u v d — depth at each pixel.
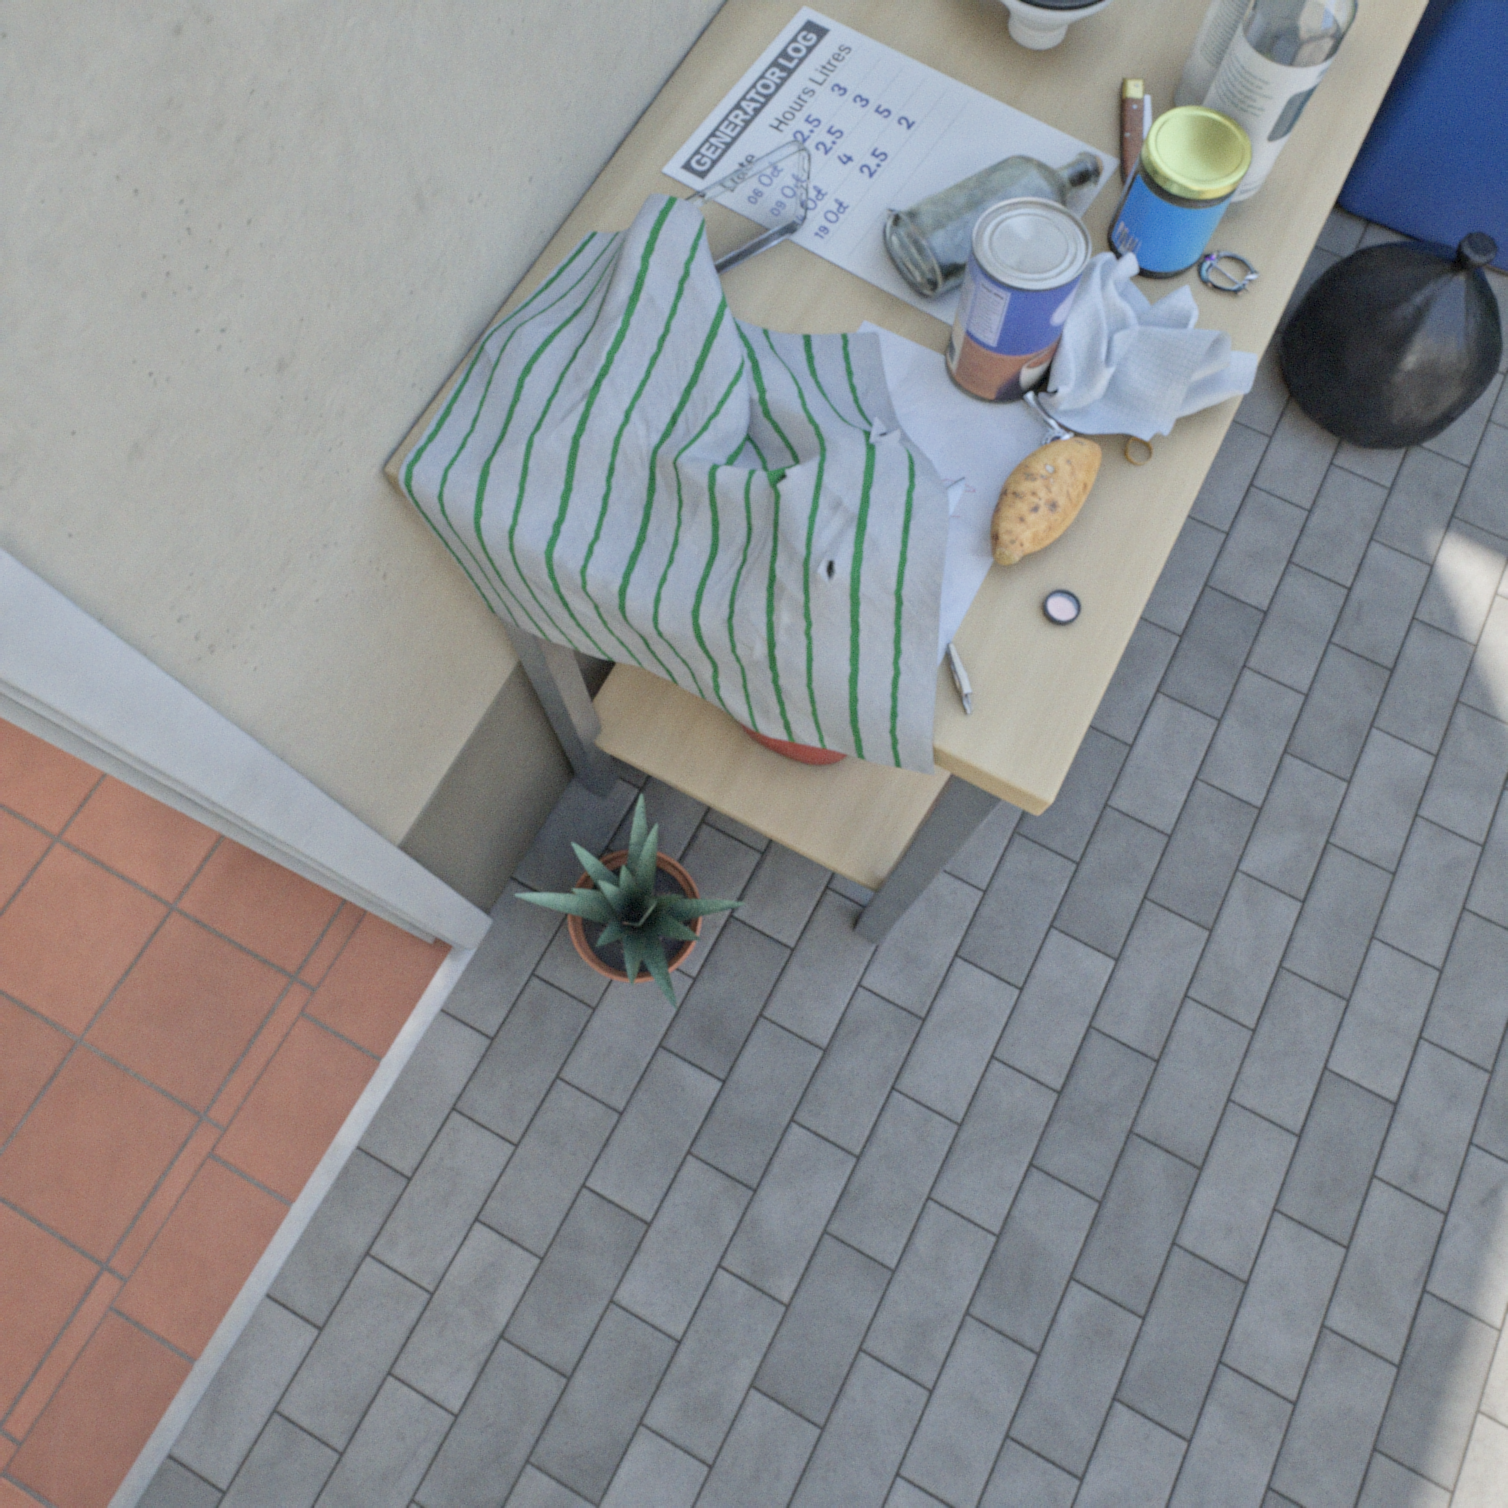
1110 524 0.777
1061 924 1.552
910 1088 1.482
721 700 0.818
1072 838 1.589
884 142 0.880
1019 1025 1.509
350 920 1.546
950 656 0.738
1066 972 1.531
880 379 0.811
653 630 0.768
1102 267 0.803
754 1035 1.502
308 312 0.649
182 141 0.517
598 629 0.829
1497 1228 1.433
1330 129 0.889
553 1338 1.387
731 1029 1.505
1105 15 0.925
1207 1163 1.456
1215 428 0.802
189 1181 1.441
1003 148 0.879
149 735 0.677
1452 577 1.723
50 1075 1.480
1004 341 0.743
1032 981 1.527
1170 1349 1.387
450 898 1.333
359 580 0.838
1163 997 1.522
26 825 1.585
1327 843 1.593
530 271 0.841
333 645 0.848
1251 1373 1.380
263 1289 1.400
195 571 0.665
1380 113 1.780
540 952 1.536
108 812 1.592
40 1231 1.420
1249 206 0.864
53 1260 1.410
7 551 0.535
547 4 0.718
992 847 1.585
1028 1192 1.443
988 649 0.747
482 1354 1.381
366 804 1.032
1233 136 0.771
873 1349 1.386
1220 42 0.823
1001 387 0.785
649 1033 1.502
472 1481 1.338
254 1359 1.377
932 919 1.552
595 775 1.485
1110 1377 1.378
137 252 0.523
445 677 1.060
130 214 0.510
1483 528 1.752
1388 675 1.674
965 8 0.927
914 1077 1.486
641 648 0.833
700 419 0.751
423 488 0.782
